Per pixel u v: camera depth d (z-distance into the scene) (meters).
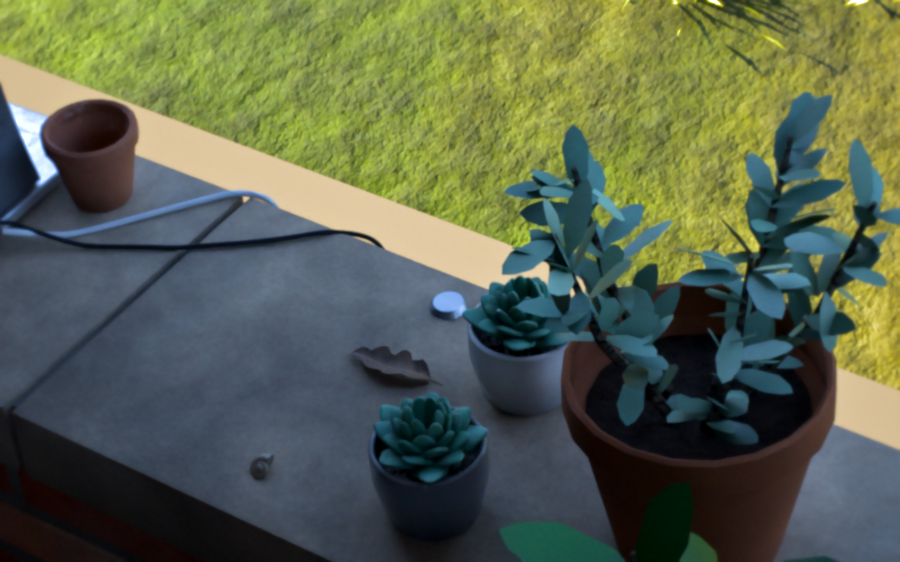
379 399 1.775
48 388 1.810
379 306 1.854
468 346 1.741
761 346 1.449
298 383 1.794
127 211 1.967
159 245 1.923
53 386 1.811
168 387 1.801
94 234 1.947
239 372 1.808
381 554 1.657
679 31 2.944
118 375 1.815
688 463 1.477
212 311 1.864
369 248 1.909
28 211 1.976
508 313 1.707
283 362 1.813
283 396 1.785
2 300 1.892
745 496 1.511
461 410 1.648
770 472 1.491
